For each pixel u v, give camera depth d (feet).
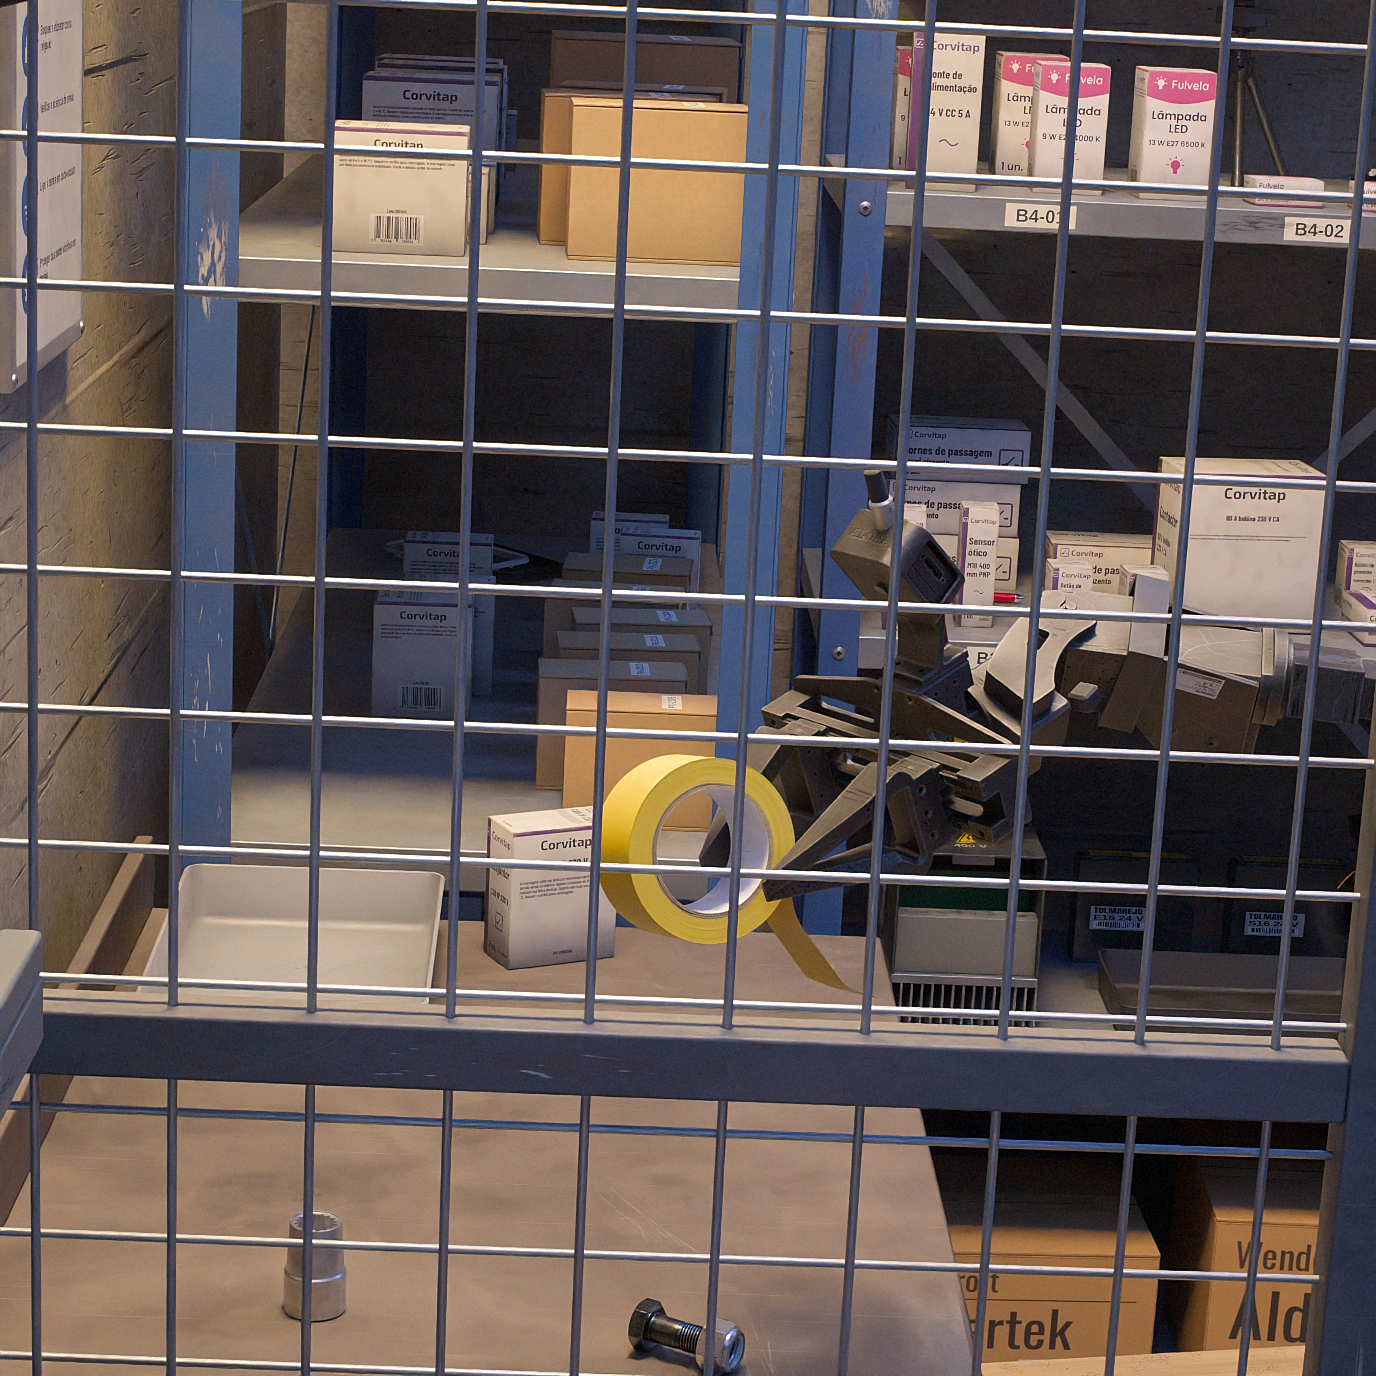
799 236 10.640
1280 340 3.570
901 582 4.609
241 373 9.603
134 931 6.651
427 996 3.745
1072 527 10.902
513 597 9.663
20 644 6.132
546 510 10.853
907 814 4.607
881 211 9.058
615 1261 5.258
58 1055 3.707
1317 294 10.720
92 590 6.972
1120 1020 3.766
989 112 10.550
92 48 6.654
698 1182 5.598
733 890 3.705
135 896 6.645
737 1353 4.888
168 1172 3.781
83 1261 5.153
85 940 6.199
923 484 10.035
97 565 7.027
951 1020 9.838
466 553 3.602
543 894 6.637
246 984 3.736
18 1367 4.776
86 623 6.910
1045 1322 10.135
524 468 10.816
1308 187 9.205
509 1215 5.419
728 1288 5.177
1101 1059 3.733
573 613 8.210
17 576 6.070
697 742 7.292
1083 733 11.083
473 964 6.669
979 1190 10.539
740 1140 5.797
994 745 3.683
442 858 3.704
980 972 9.825
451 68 8.172
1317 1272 3.864
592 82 7.680
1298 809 3.694
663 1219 5.435
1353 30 10.506
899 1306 5.141
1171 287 10.705
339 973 6.544
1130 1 10.469
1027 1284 10.099
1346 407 10.817
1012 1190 10.552
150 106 7.511
